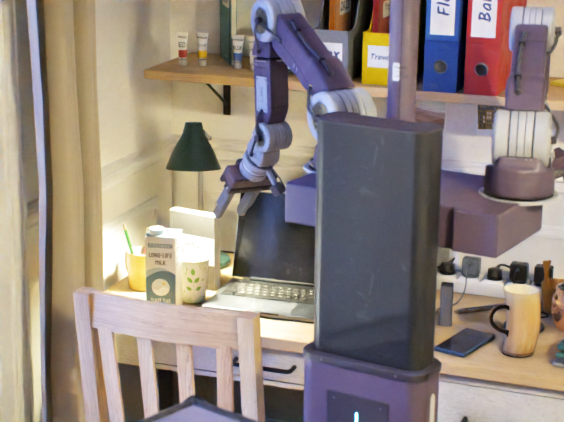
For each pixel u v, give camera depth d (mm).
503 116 2614
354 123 2535
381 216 2549
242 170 3120
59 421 3164
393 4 2556
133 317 2912
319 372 2680
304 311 3323
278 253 3523
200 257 3440
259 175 3112
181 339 2877
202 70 3480
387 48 3289
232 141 3758
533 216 2672
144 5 3589
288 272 3514
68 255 3072
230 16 3516
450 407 3107
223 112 3750
